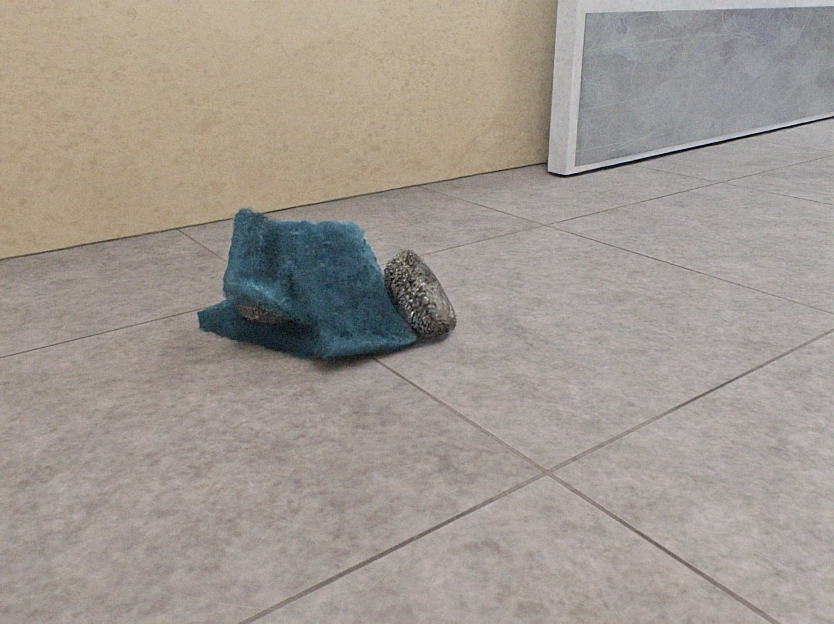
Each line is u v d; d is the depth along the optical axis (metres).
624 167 1.306
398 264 0.620
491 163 1.270
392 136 1.132
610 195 1.120
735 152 1.420
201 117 0.949
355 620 0.355
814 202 1.068
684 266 0.819
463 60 1.165
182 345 0.645
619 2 1.166
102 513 0.432
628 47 1.212
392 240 0.922
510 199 1.105
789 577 0.378
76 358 0.623
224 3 0.920
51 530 0.419
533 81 1.266
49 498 0.446
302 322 0.587
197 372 0.597
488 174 1.266
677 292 0.747
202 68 0.930
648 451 0.485
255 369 0.601
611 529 0.414
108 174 0.905
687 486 0.450
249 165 1.010
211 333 0.667
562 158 1.211
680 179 1.214
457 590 0.372
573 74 1.151
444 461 0.477
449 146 1.204
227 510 0.434
